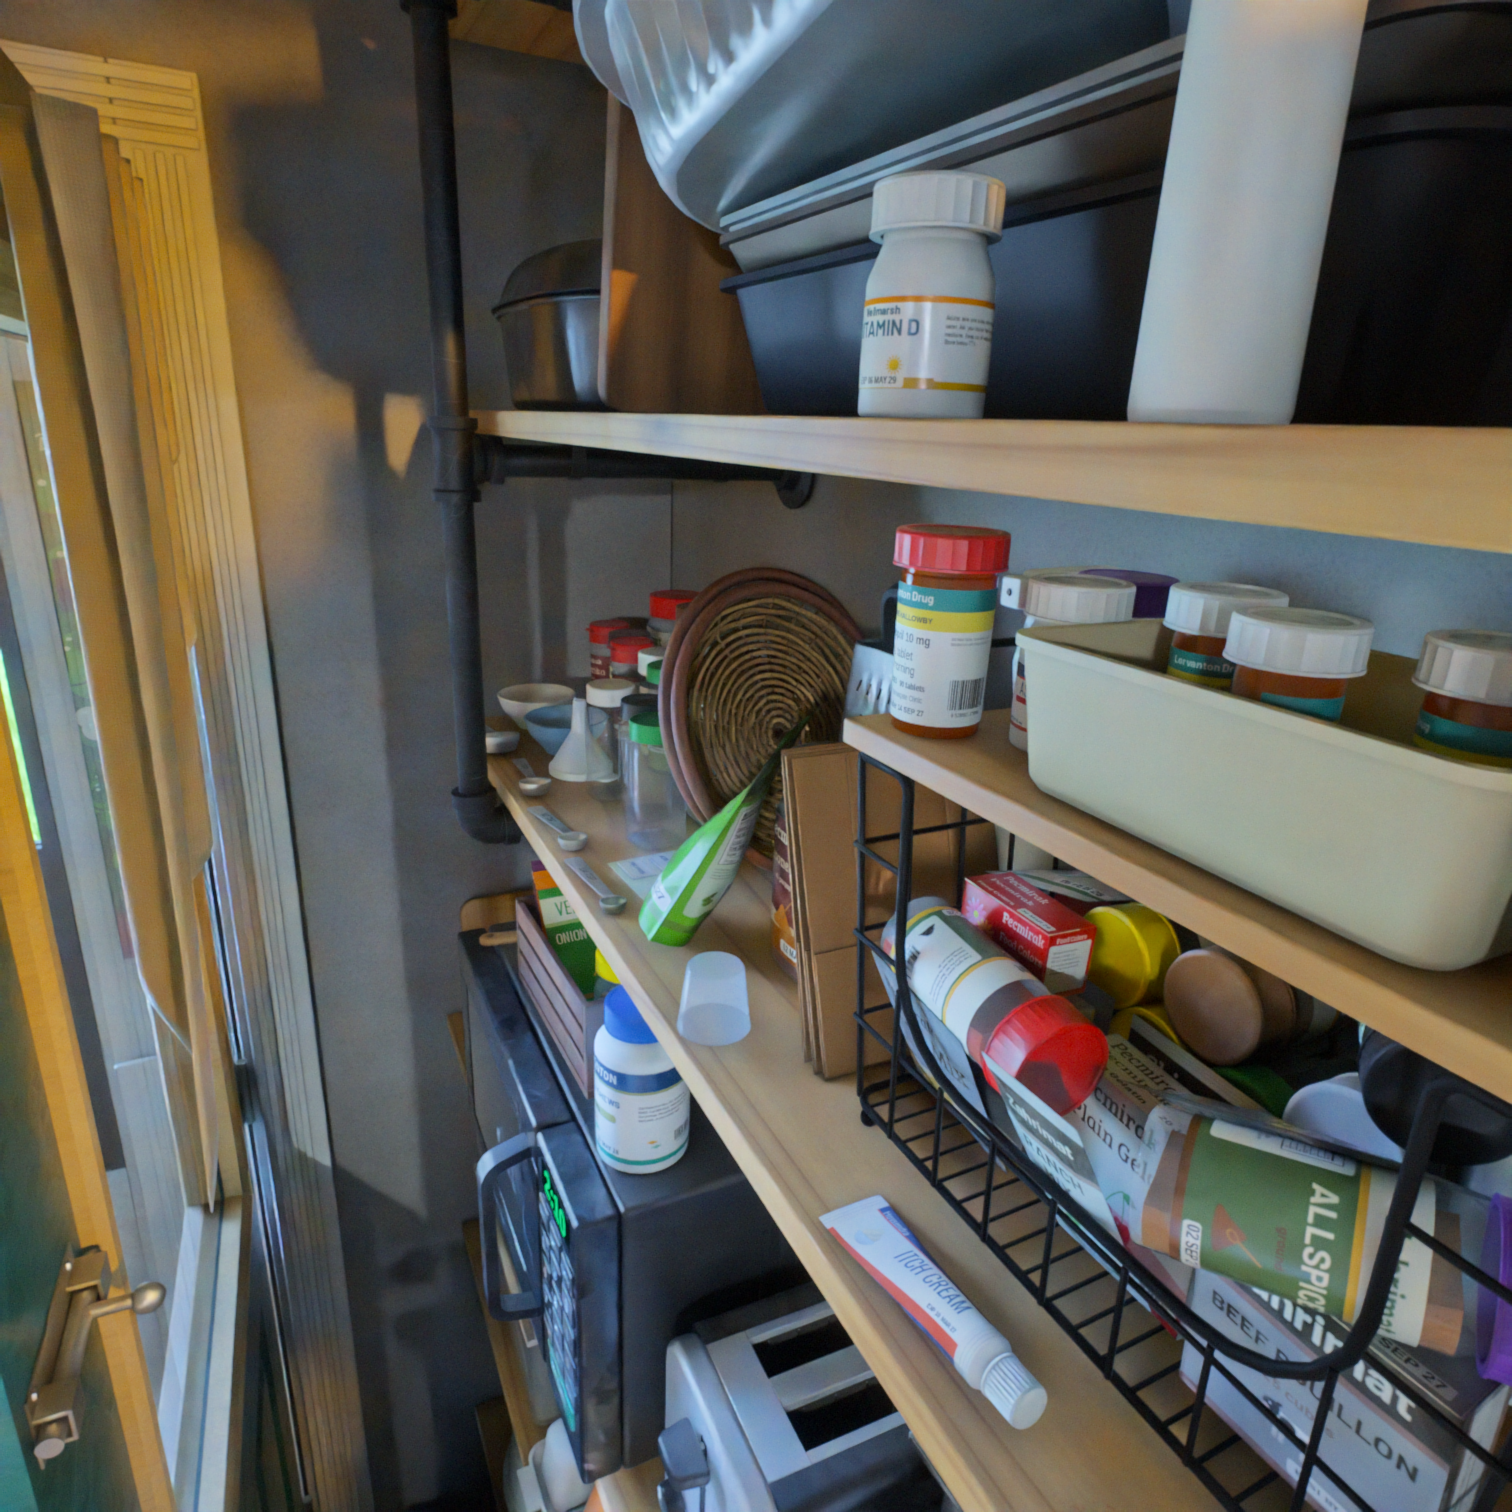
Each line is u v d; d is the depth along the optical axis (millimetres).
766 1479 581
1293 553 505
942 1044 431
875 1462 594
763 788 614
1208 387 213
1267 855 274
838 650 832
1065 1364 367
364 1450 1472
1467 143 224
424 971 1298
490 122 1039
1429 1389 261
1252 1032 375
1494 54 217
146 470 475
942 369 309
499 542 1174
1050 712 342
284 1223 1301
